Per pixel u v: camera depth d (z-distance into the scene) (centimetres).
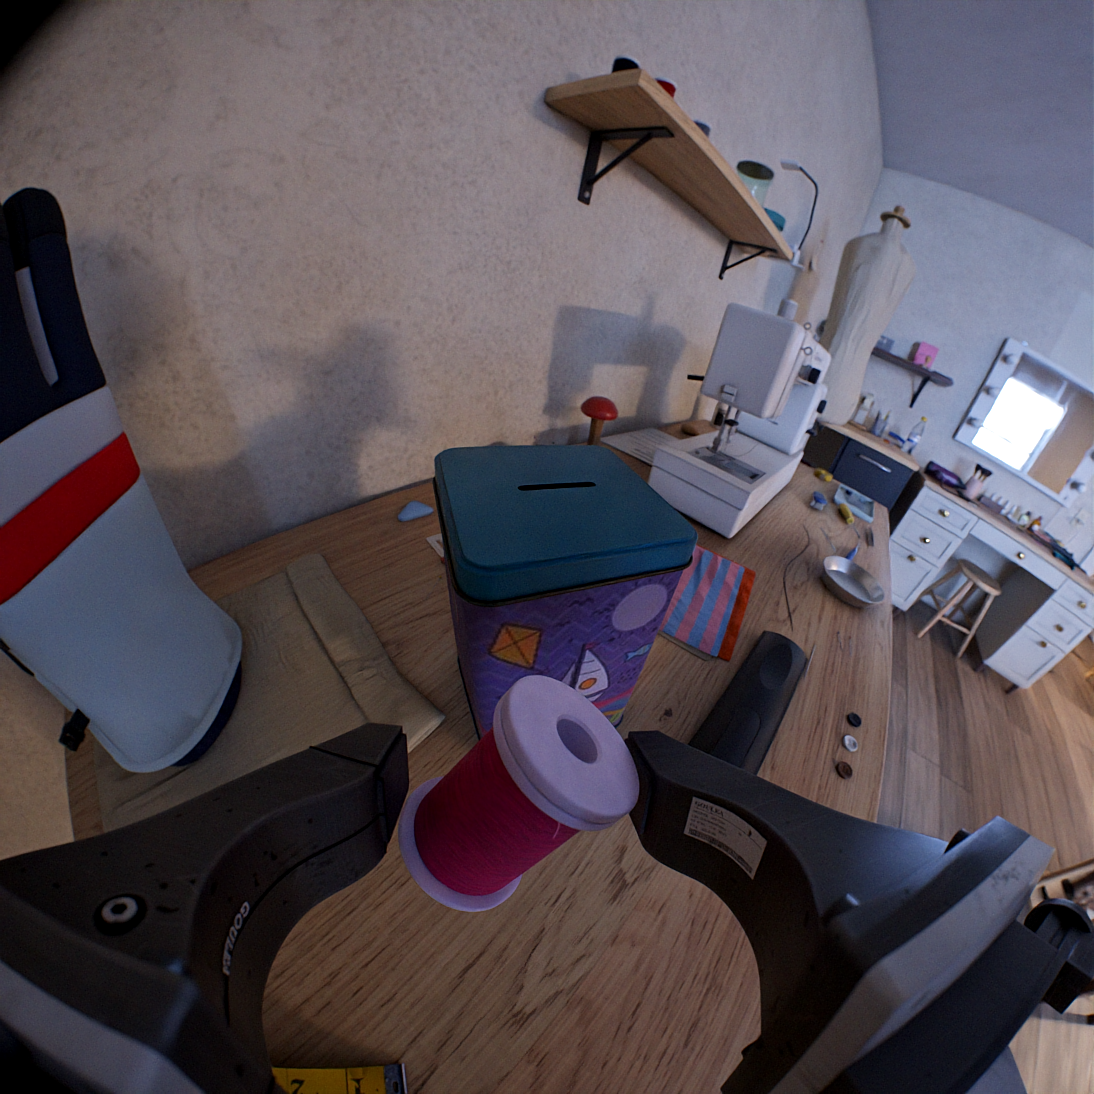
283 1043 6.7
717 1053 10.8
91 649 7.8
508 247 35.7
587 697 19.6
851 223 130.1
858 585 48.2
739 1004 12.8
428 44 15.3
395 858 15.1
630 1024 11.6
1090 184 54.6
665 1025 11.7
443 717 21.6
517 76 22.2
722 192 43.3
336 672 21.9
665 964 14.1
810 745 26.8
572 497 15.4
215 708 14.7
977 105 57.2
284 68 10.0
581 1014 11.7
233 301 18.6
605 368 63.0
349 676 21.8
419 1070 8.1
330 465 33.7
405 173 22.7
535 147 29.4
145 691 10.5
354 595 27.6
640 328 64.0
